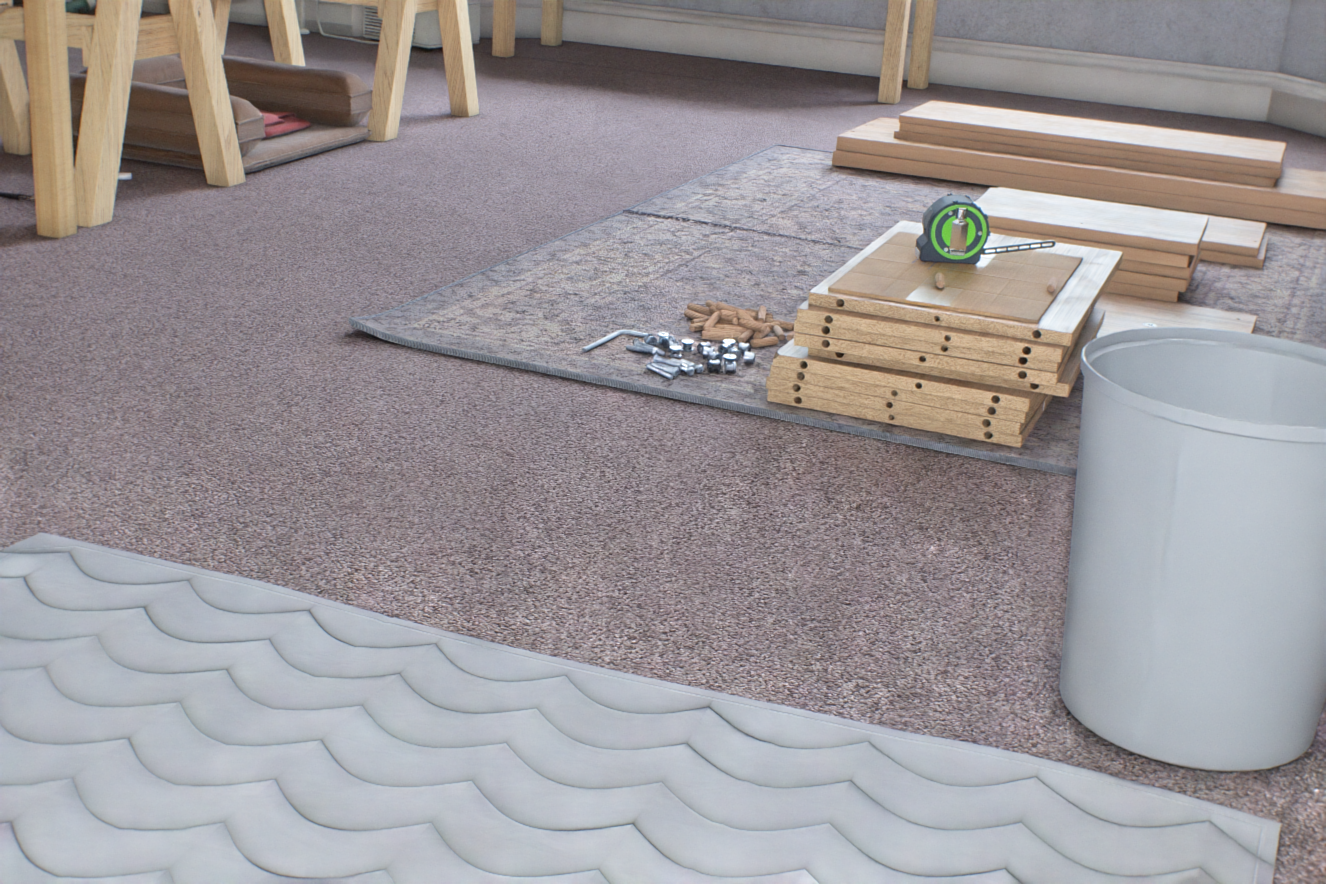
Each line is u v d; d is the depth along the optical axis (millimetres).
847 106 4183
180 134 3010
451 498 1708
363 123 3568
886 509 1754
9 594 1440
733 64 4745
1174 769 1301
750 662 1420
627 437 1904
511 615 1473
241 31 4738
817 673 1409
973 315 1925
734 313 2292
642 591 1535
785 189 3179
